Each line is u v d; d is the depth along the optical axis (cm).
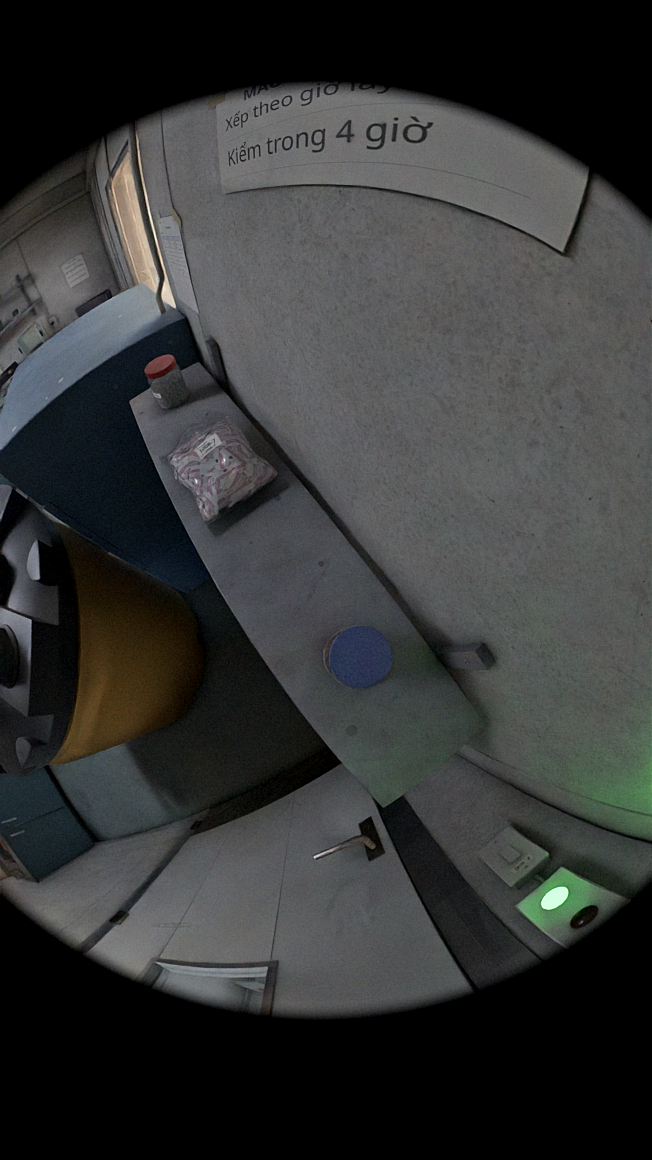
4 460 36.2
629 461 6.7
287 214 10.9
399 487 24.2
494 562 18.5
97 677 63.3
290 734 138.9
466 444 15.1
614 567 9.5
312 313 18.1
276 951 13.6
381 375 17.4
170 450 43.6
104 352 41.7
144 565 109.4
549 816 22.4
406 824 45.3
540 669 18.6
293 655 33.9
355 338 16.7
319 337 19.7
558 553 12.8
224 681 147.5
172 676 110.8
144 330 43.5
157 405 47.6
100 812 105.4
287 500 40.7
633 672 9.4
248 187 9.4
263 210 11.5
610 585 10.0
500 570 18.3
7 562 48.2
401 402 17.6
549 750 21.2
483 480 15.5
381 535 32.9
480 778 45.9
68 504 60.6
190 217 17.1
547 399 9.0
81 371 39.9
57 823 72.9
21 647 39.3
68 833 73.8
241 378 41.2
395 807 54.5
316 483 41.4
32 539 54.4
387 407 19.1
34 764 35.0
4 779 59.2
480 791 41.7
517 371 9.4
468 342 10.5
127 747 128.3
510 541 16.1
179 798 119.8
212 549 38.0
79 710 55.0
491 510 16.3
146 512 87.0
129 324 45.7
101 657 66.3
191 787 123.5
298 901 30.3
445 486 19.0
